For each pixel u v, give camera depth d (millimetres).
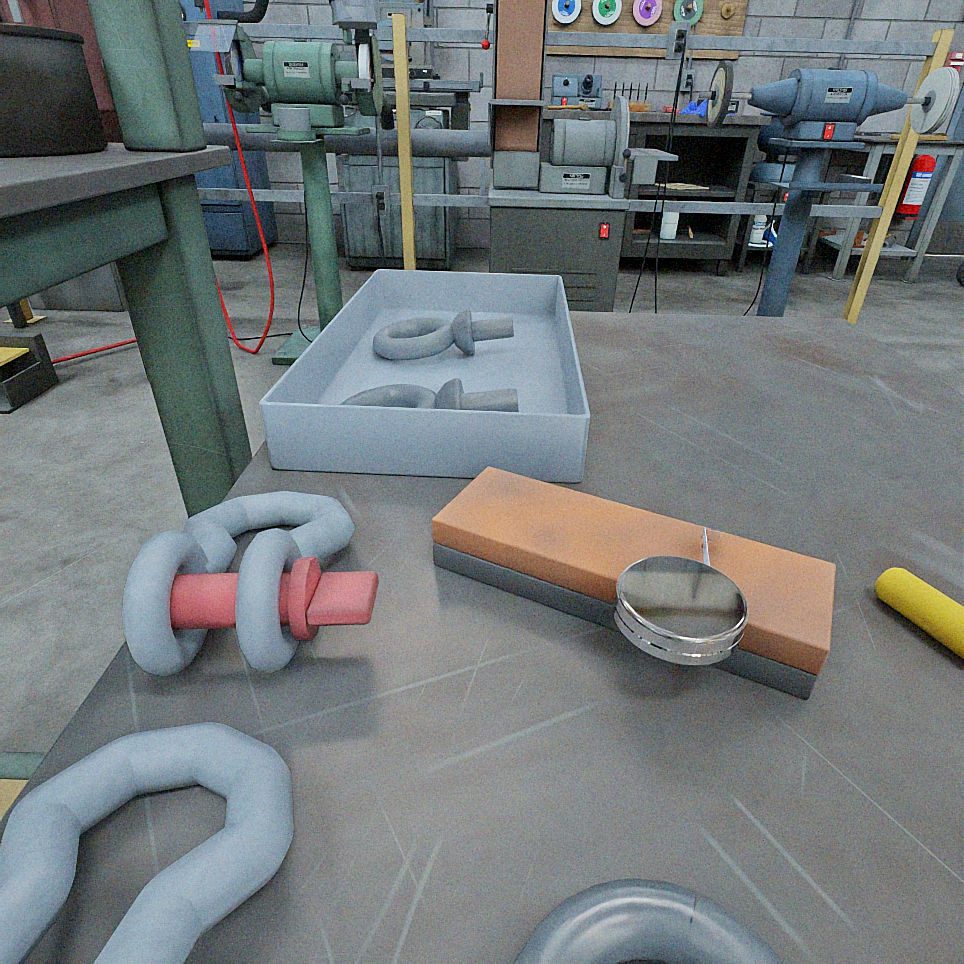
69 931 150
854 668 227
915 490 335
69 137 367
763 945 134
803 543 291
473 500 270
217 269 3877
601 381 456
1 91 334
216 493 538
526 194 2244
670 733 201
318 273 2487
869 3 3833
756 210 2628
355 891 159
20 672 1165
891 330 3121
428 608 248
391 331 487
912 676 224
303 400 377
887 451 372
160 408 496
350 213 3727
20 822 150
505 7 2051
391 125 2562
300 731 199
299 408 316
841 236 4322
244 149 2613
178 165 397
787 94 2144
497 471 292
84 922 152
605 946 138
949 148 3607
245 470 336
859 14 3864
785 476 344
